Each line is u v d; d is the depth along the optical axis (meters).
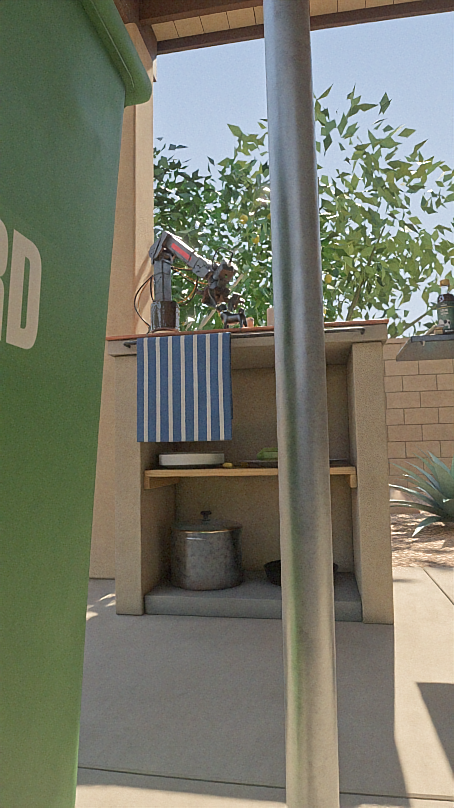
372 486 1.567
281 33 0.518
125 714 1.024
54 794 0.375
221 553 1.753
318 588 0.468
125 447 1.723
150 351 1.657
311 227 0.501
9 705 0.320
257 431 2.068
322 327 0.500
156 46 2.797
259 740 0.921
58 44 0.364
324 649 0.465
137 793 0.776
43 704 0.360
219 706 1.052
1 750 0.311
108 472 2.201
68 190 0.386
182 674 1.213
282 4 0.520
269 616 1.610
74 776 0.408
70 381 0.396
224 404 1.596
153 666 1.262
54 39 0.359
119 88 0.476
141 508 1.703
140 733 0.951
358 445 1.585
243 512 2.051
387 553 1.543
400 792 0.763
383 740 0.908
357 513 1.647
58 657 0.381
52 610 0.372
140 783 0.801
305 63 0.517
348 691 1.105
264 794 0.769
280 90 0.514
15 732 0.326
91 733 0.952
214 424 1.596
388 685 1.127
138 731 0.959
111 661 1.296
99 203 0.440
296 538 0.474
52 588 0.372
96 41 0.425
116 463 1.724
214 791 0.778
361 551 1.558
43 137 0.349
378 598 1.537
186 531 1.759
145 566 1.718
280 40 0.518
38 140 0.343
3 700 0.313
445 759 0.842
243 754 0.877
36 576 0.351
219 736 0.937
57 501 0.378
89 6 0.399
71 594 0.401
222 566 1.751
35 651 0.350
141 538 1.692
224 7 2.445
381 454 1.570
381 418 1.579
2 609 0.313
